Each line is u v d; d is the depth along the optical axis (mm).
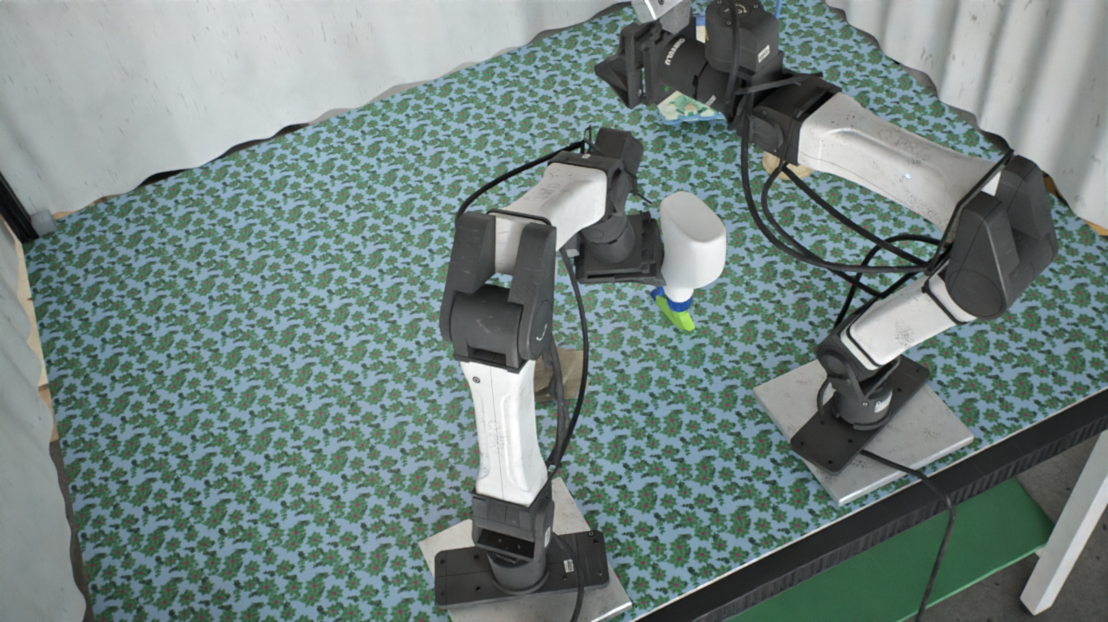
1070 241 1491
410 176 1734
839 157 1045
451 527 1296
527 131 1772
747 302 1487
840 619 1803
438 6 1803
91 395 1514
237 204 1736
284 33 1722
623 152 1230
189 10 1638
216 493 1385
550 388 1101
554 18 1927
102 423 1480
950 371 1377
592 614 1206
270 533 1338
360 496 1357
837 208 1581
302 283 1607
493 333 976
